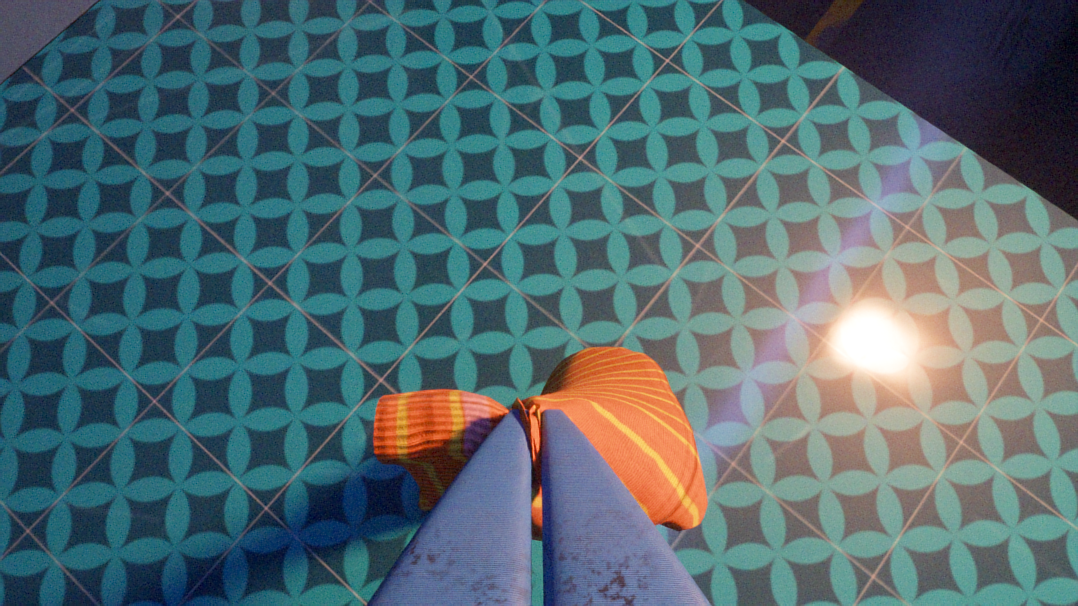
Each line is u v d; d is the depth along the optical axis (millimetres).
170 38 481
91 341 423
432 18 485
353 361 419
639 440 168
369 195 449
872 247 438
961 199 446
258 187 451
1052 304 427
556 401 156
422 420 153
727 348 420
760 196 447
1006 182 449
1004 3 1481
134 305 429
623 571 109
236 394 414
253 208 447
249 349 421
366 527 393
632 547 113
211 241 441
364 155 456
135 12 487
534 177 452
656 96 468
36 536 393
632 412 175
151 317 427
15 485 400
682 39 480
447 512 119
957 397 412
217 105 467
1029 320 424
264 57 477
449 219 444
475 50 478
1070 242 438
